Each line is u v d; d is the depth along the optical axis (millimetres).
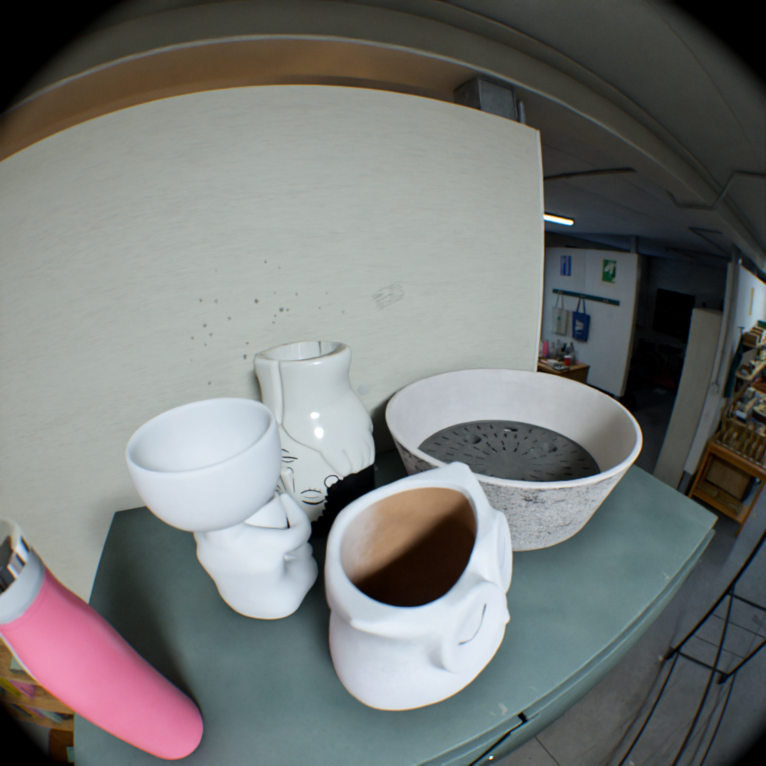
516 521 319
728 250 2367
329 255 428
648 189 1315
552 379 533
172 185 306
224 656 237
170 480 172
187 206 326
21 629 66
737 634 1180
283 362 331
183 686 198
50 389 313
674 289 5776
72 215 254
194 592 301
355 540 233
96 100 233
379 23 330
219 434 284
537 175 502
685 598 1642
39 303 270
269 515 290
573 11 251
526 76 459
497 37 388
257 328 425
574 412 503
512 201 504
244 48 266
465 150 438
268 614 275
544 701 205
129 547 346
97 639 109
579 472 428
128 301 336
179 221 329
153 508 184
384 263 463
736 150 492
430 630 147
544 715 272
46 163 198
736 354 1952
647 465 3212
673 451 2667
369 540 251
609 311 4026
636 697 1138
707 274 4889
